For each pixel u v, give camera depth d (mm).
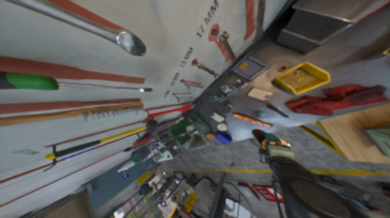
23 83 88
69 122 204
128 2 101
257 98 442
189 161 2917
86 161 596
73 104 172
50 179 525
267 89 437
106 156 775
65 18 71
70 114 154
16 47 88
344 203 94
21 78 86
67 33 97
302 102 363
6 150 180
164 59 194
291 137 1087
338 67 301
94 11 94
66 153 239
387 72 256
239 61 430
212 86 597
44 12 64
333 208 90
